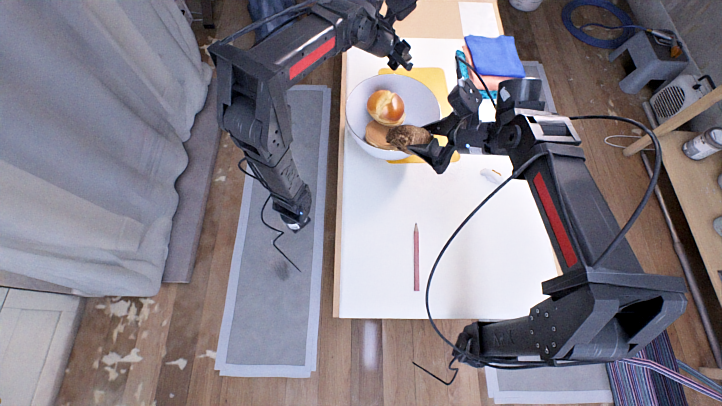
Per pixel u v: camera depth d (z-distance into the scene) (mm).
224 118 391
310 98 1817
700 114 1721
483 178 800
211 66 1912
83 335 1320
